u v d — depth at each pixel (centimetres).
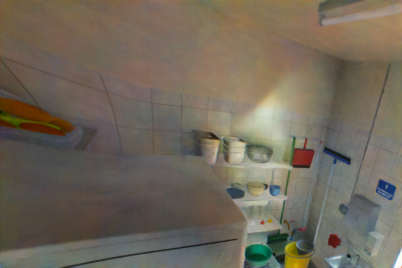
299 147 256.3
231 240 70.4
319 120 256.0
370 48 168.4
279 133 235.7
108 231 52.8
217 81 184.2
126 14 147.5
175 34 157.9
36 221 53.4
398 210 199.6
